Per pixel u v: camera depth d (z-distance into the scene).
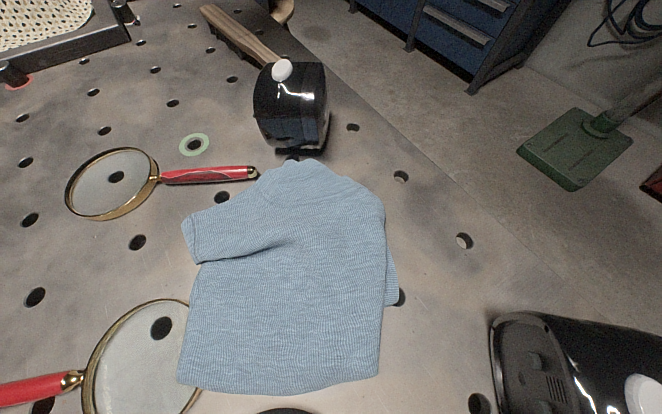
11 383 0.192
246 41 0.375
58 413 0.194
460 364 0.205
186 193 0.290
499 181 1.270
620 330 0.146
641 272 1.038
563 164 1.238
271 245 0.220
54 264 0.252
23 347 0.216
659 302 0.981
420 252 0.251
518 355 0.177
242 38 0.379
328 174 0.266
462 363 0.205
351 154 0.315
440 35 1.567
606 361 0.130
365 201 0.241
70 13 0.474
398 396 0.195
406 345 0.212
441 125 1.468
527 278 0.237
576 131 1.343
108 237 0.265
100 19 0.434
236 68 0.407
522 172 1.294
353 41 1.917
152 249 0.258
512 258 0.247
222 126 0.343
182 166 0.310
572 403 0.128
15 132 0.344
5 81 0.381
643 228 1.133
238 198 0.282
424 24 1.621
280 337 0.190
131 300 0.233
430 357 0.207
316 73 0.247
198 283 0.222
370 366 0.174
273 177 0.283
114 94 0.380
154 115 0.356
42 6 0.447
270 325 0.197
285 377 0.182
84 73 0.407
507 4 1.199
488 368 0.203
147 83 0.392
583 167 1.227
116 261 0.252
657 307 0.972
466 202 0.278
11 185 0.300
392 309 0.226
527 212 1.182
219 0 0.524
